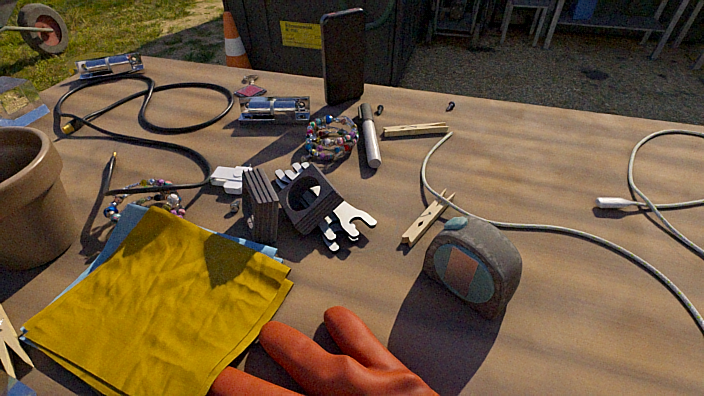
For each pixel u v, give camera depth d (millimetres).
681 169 435
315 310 300
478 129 503
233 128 508
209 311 290
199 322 283
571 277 323
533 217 377
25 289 316
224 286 307
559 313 297
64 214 331
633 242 352
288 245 351
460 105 553
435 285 317
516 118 524
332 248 342
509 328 288
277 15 2412
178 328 280
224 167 422
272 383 258
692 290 312
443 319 294
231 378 241
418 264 334
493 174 430
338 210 366
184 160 453
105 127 512
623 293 310
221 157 458
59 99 562
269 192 329
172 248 337
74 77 633
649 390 253
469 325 290
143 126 513
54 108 552
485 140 483
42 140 308
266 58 2645
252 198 323
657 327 288
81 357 264
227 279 313
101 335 276
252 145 477
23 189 278
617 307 301
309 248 349
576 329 287
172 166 445
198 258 330
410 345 278
